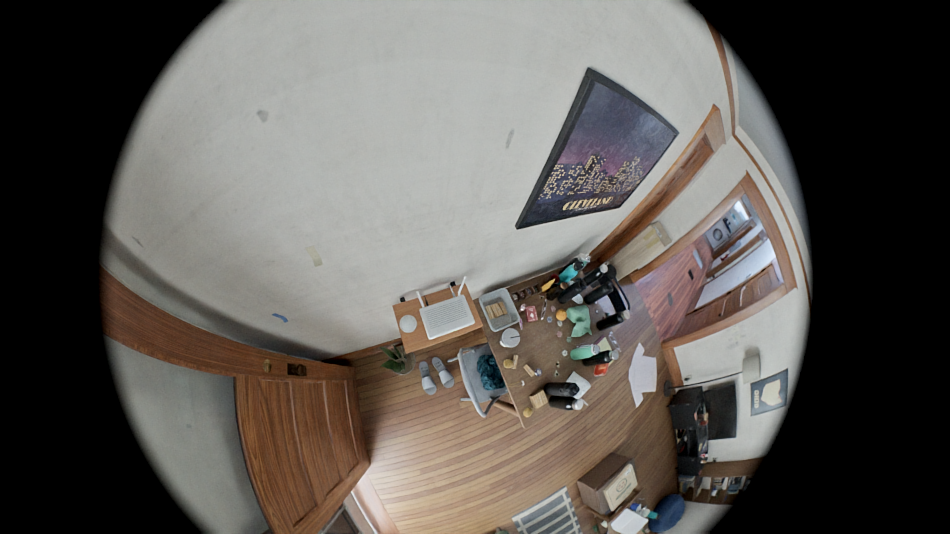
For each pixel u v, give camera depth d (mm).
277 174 243
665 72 181
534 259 1121
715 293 1719
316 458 660
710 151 607
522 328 1153
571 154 438
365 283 675
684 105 274
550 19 139
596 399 1627
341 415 1117
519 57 210
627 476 896
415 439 1394
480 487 1224
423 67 201
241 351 450
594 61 209
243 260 337
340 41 124
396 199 421
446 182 431
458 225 592
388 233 507
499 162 426
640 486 1038
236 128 137
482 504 1137
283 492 333
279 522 197
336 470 770
